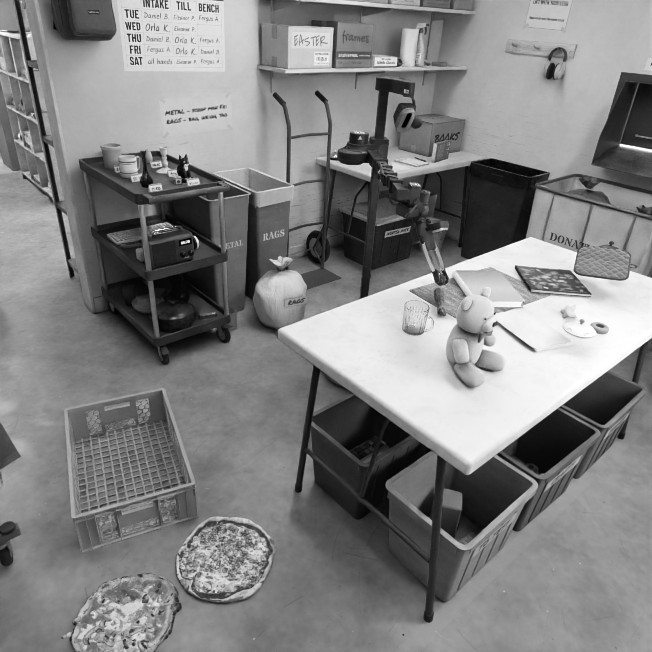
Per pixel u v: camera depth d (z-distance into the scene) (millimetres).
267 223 3152
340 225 4277
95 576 1742
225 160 3368
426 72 4173
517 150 3943
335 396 2631
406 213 1856
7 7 5135
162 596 1690
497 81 3906
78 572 1751
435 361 1600
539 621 1687
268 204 3080
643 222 2902
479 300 1450
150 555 1819
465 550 1528
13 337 2939
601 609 1733
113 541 1853
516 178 3686
